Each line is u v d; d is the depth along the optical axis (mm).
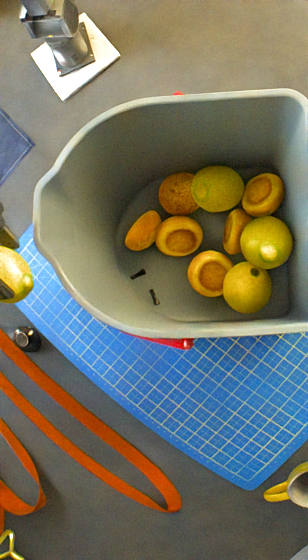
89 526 609
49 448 679
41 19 831
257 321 730
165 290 816
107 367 762
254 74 977
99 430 712
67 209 666
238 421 737
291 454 713
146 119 694
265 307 811
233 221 791
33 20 804
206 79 971
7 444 665
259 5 1036
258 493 679
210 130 748
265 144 811
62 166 628
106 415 727
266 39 1006
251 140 792
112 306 634
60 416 715
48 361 758
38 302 797
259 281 733
